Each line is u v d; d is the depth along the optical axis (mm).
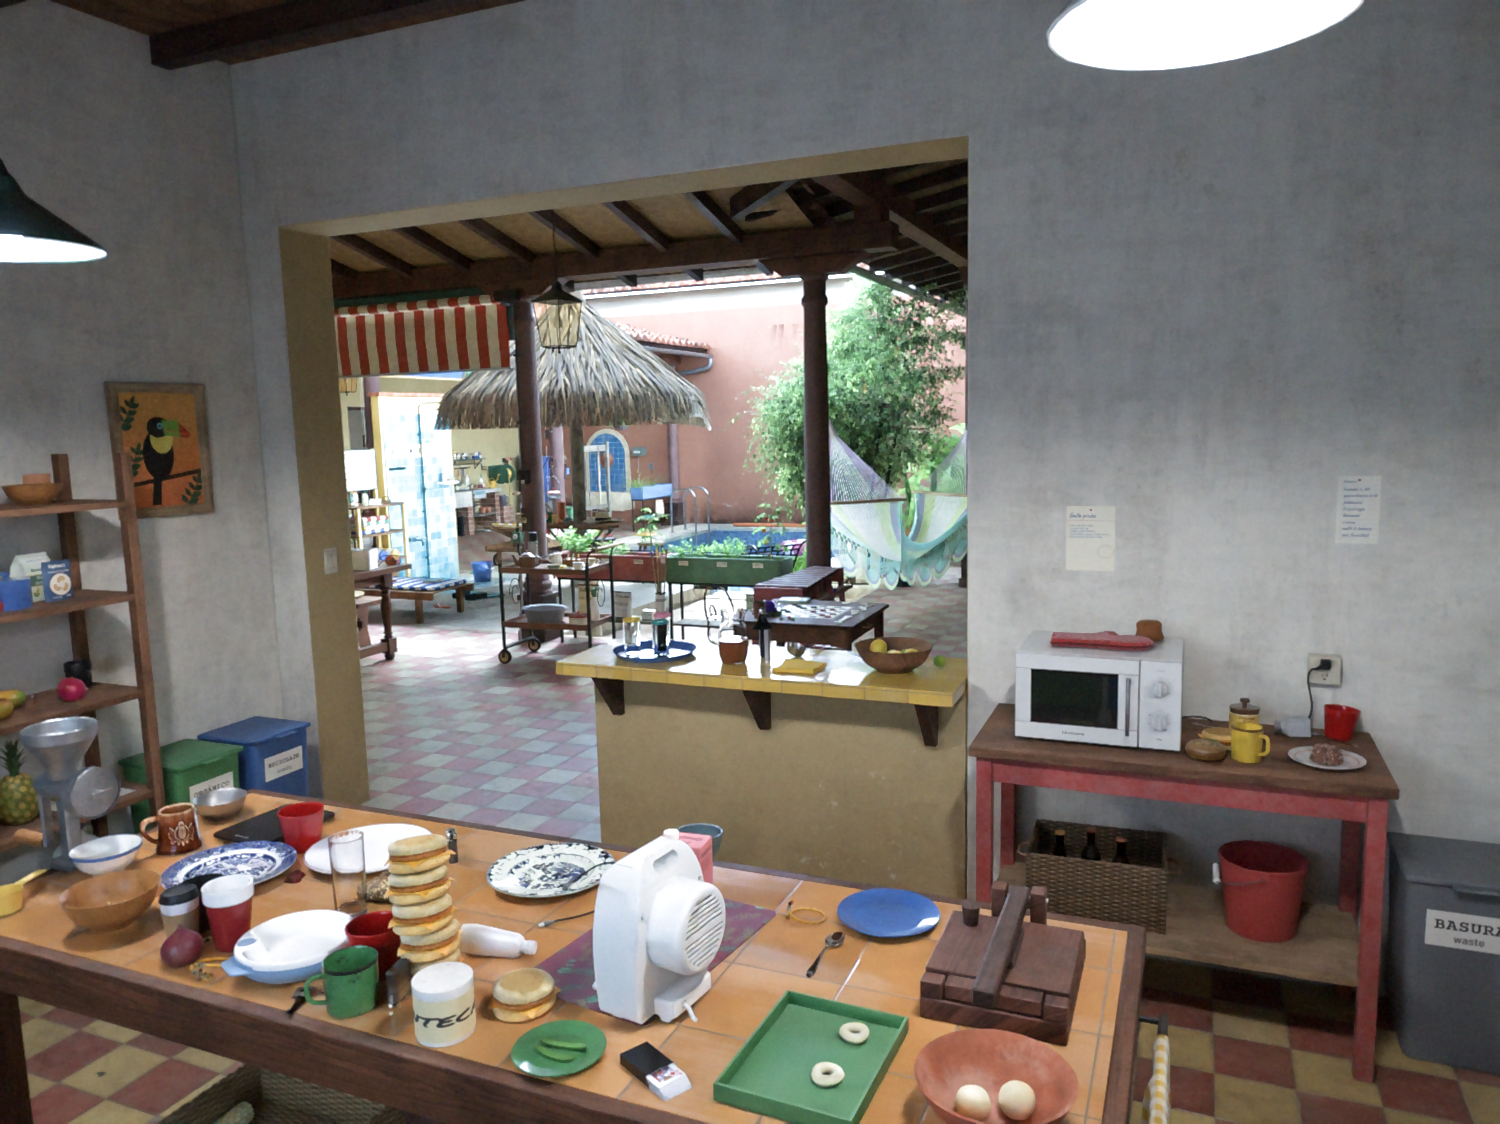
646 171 3850
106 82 4052
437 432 12575
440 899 1743
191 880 2001
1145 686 2990
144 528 4248
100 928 1951
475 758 5794
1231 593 3254
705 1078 1486
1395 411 3021
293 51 4417
